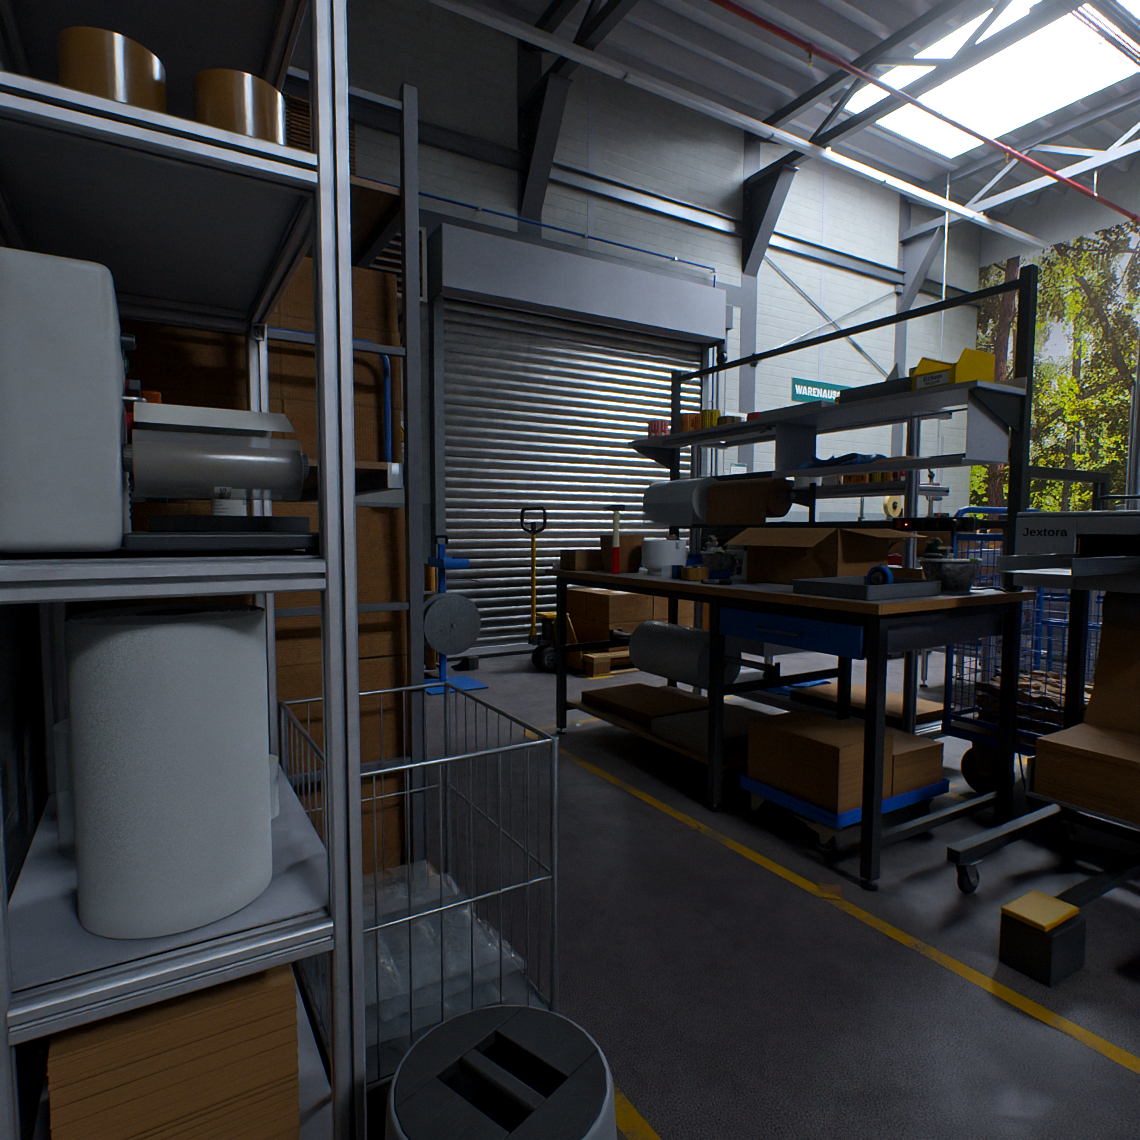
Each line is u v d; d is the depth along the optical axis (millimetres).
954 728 2769
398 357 1859
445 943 1573
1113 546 1925
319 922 920
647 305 6004
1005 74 6687
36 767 1524
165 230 1079
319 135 853
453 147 5363
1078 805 1911
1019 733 2568
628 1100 1288
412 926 1640
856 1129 1228
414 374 1722
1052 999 1569
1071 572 1499
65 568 750
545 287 5491
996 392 2240
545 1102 798
